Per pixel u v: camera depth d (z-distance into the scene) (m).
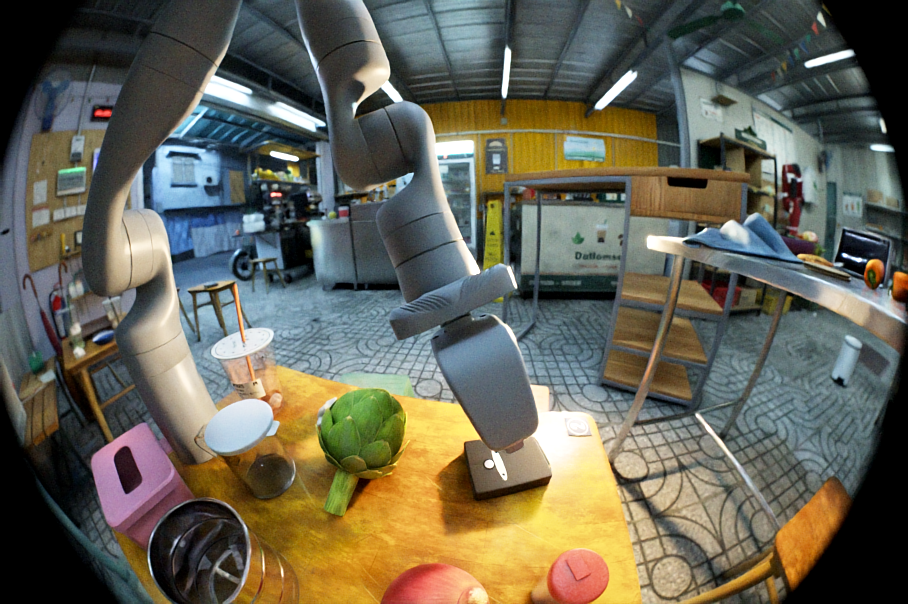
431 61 2.598
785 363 0.654
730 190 0.505
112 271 0.107
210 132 2.553
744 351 0.924
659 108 2.937
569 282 2.063
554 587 0.074
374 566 0.127
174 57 0.080
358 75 0.161
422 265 0.186
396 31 1.947
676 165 3.273
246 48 1.567
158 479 0.093
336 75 0.155
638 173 0.724
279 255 2.940
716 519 0.259
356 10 0.135
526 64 2.575
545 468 0.210
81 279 0.634
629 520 0.394
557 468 0.222
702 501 0.339
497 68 2.744
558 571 0.083
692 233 1.565
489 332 0.148
